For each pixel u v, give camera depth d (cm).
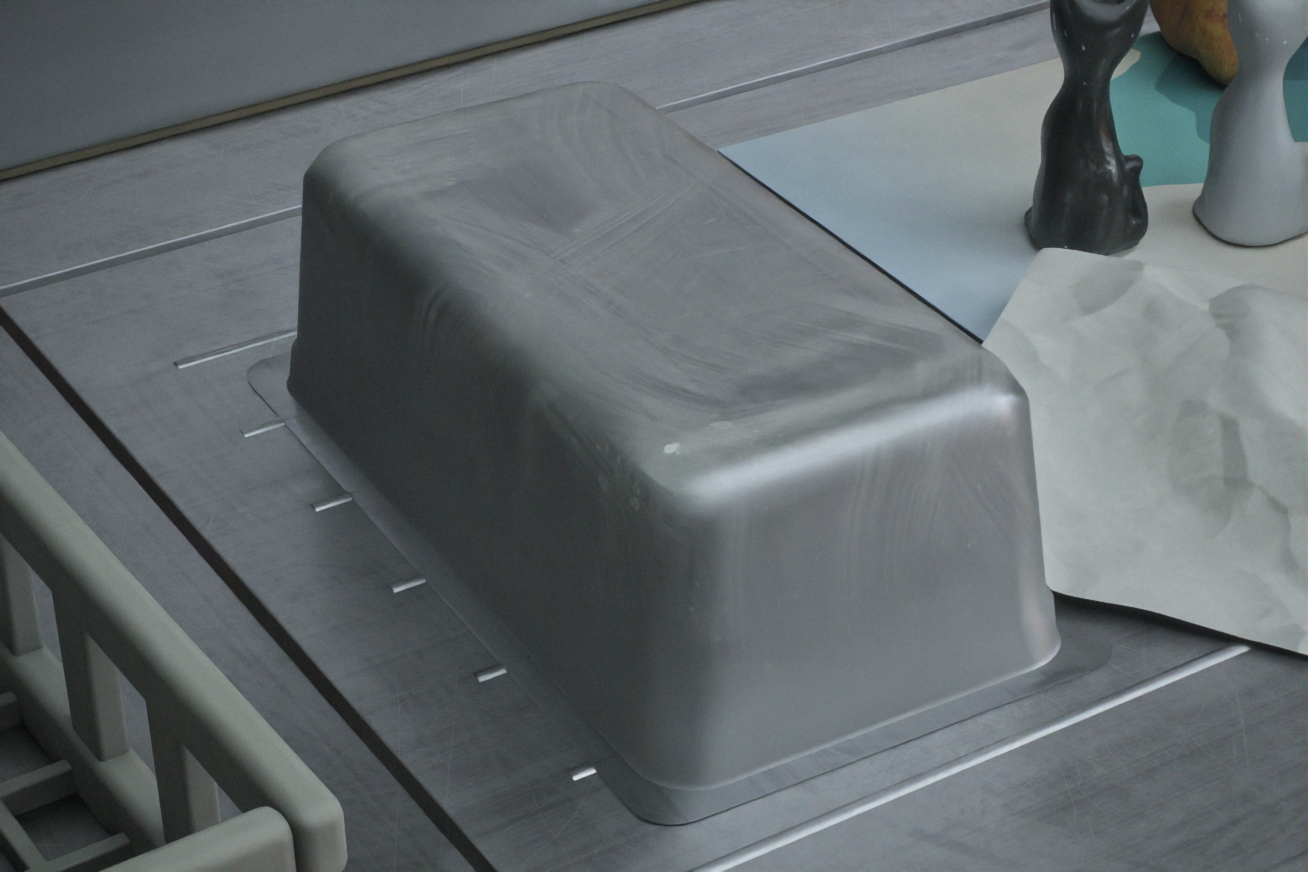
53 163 122.0
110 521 98.7
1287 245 114.4
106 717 82.2
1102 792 85.0
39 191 120.2
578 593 87.8
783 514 83.1
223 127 125.4
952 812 84.3
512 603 92.0
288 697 89.8
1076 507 97.7
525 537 90.5
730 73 129.5
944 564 87.0
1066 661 90.6
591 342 88.7
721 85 128.4
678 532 82.2
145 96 123.4
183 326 110.7
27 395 106.3
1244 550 95.2
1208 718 88.1
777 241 94.4
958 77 129.7
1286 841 82.3
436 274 93.6
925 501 85.7
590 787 85.6
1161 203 117.7
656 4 135.6
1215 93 127.0
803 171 120.9
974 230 115.9
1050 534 96.1
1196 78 128.4
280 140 124.1
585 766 86.3
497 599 93.0
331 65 127.7
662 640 83.9
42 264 114.5
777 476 82.8
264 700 89.7
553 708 88.9
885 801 84.8
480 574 93.8
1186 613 92.1
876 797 84.8
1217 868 81.4
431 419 95.3
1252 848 82.1
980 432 85.9
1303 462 95.4
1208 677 89.9
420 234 95.5
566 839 83.5
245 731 71.8
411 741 87.7
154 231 116.8
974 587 88.0
